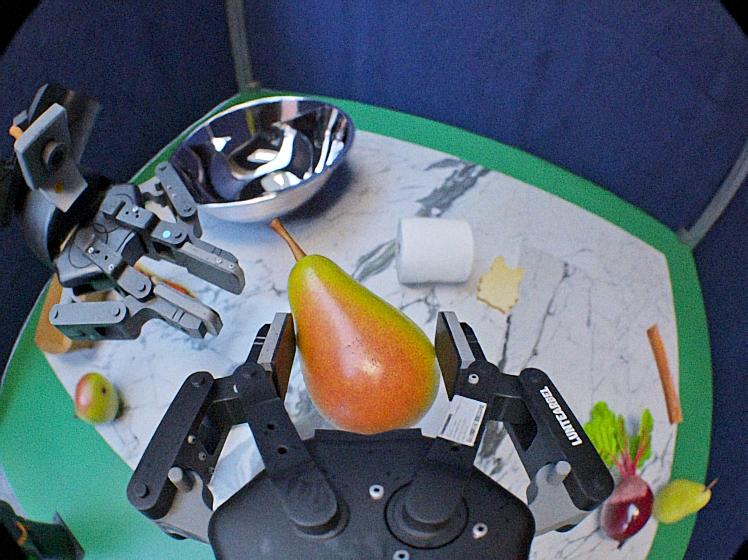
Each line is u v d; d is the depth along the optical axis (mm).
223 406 101
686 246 523
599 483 62
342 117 451
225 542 52
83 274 126
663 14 212
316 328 143
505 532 57
